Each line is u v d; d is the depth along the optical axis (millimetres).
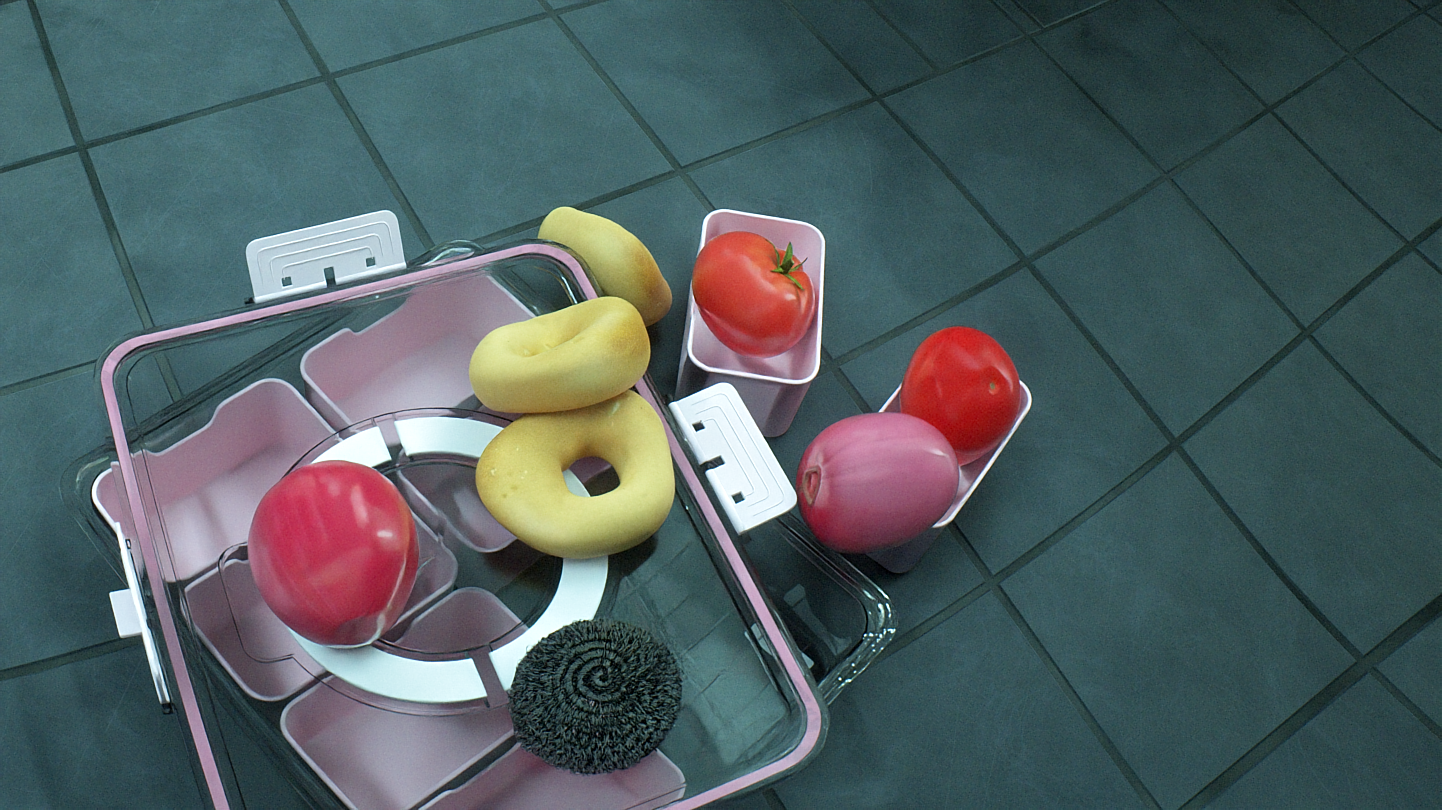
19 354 834
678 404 702
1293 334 805
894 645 662
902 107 1011
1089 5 1116
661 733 526
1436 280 834
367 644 576
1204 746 578
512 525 618
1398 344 787
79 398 809
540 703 536
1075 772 577
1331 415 744
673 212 931
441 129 996
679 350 838
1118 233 898
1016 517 719
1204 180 937
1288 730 582
